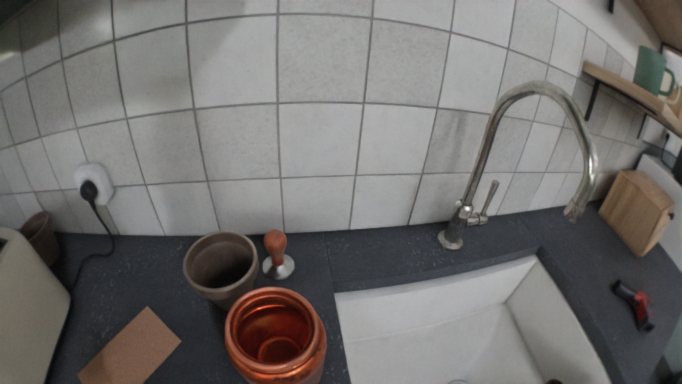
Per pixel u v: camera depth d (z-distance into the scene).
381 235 0.558
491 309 0.639
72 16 0.219
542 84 0.267
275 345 0.325
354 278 0.466
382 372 0.511
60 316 0.259
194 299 0.395
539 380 0.434
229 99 0.374
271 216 0.512
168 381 0.269
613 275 0.430
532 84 0.285
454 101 0.429
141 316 0.342
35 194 0.367
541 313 0.501
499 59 0.389
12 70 0.206
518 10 0.332
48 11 0.189
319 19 0.328
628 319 0.312
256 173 0.454
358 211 0.538
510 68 0.400
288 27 0.328
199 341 0.335
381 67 0.381
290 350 0.322
